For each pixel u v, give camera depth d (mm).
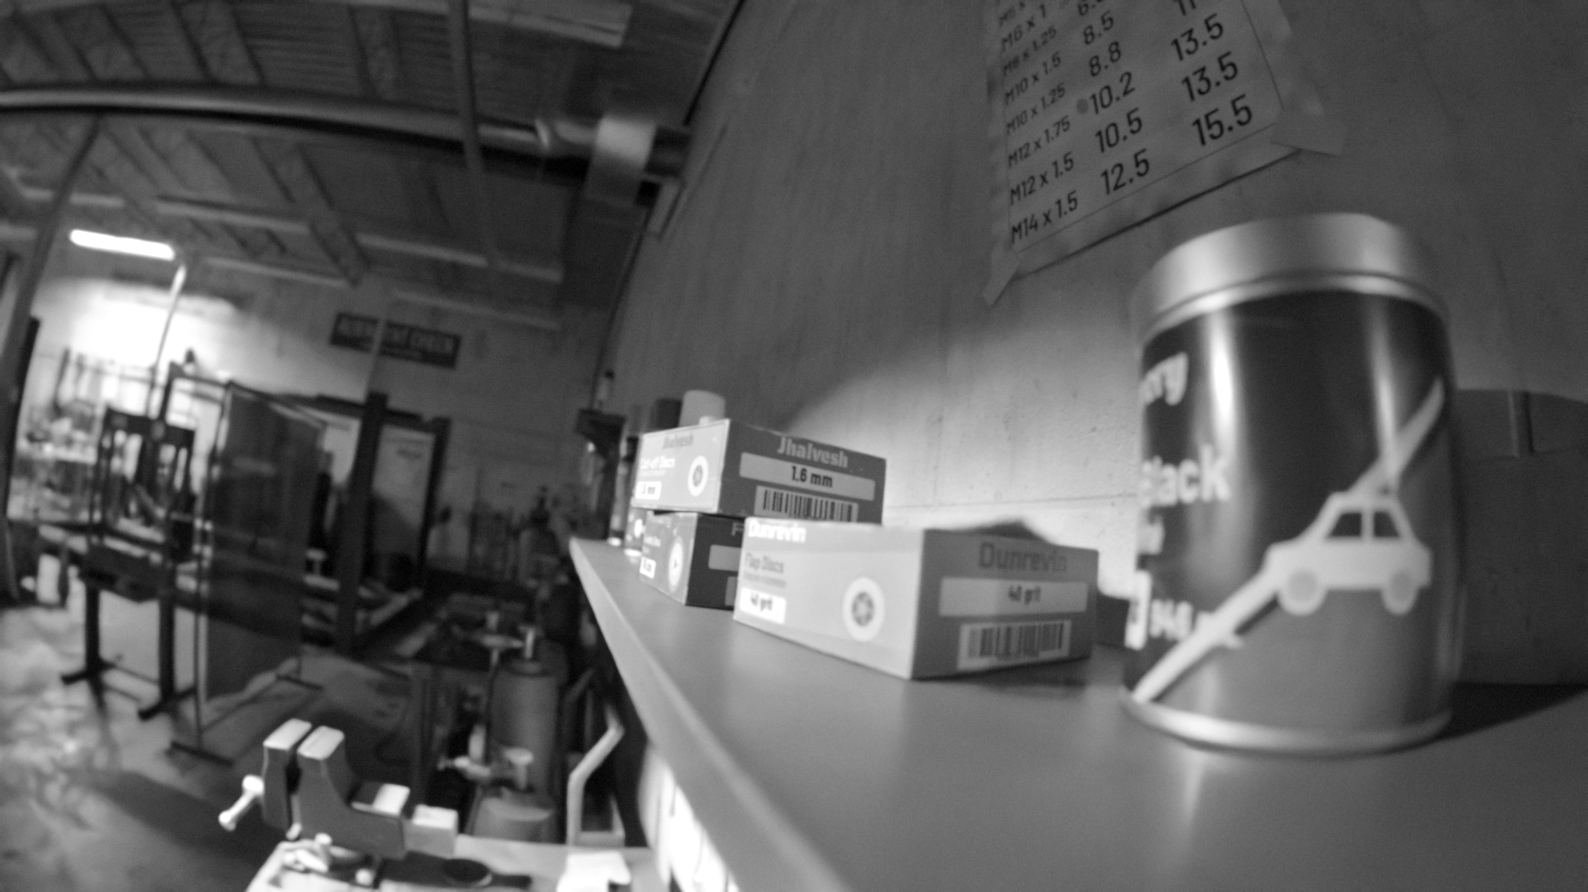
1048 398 381
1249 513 113
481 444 8194
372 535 7044
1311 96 208
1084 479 341
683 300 1933
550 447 8617
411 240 5232
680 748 123
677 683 146
